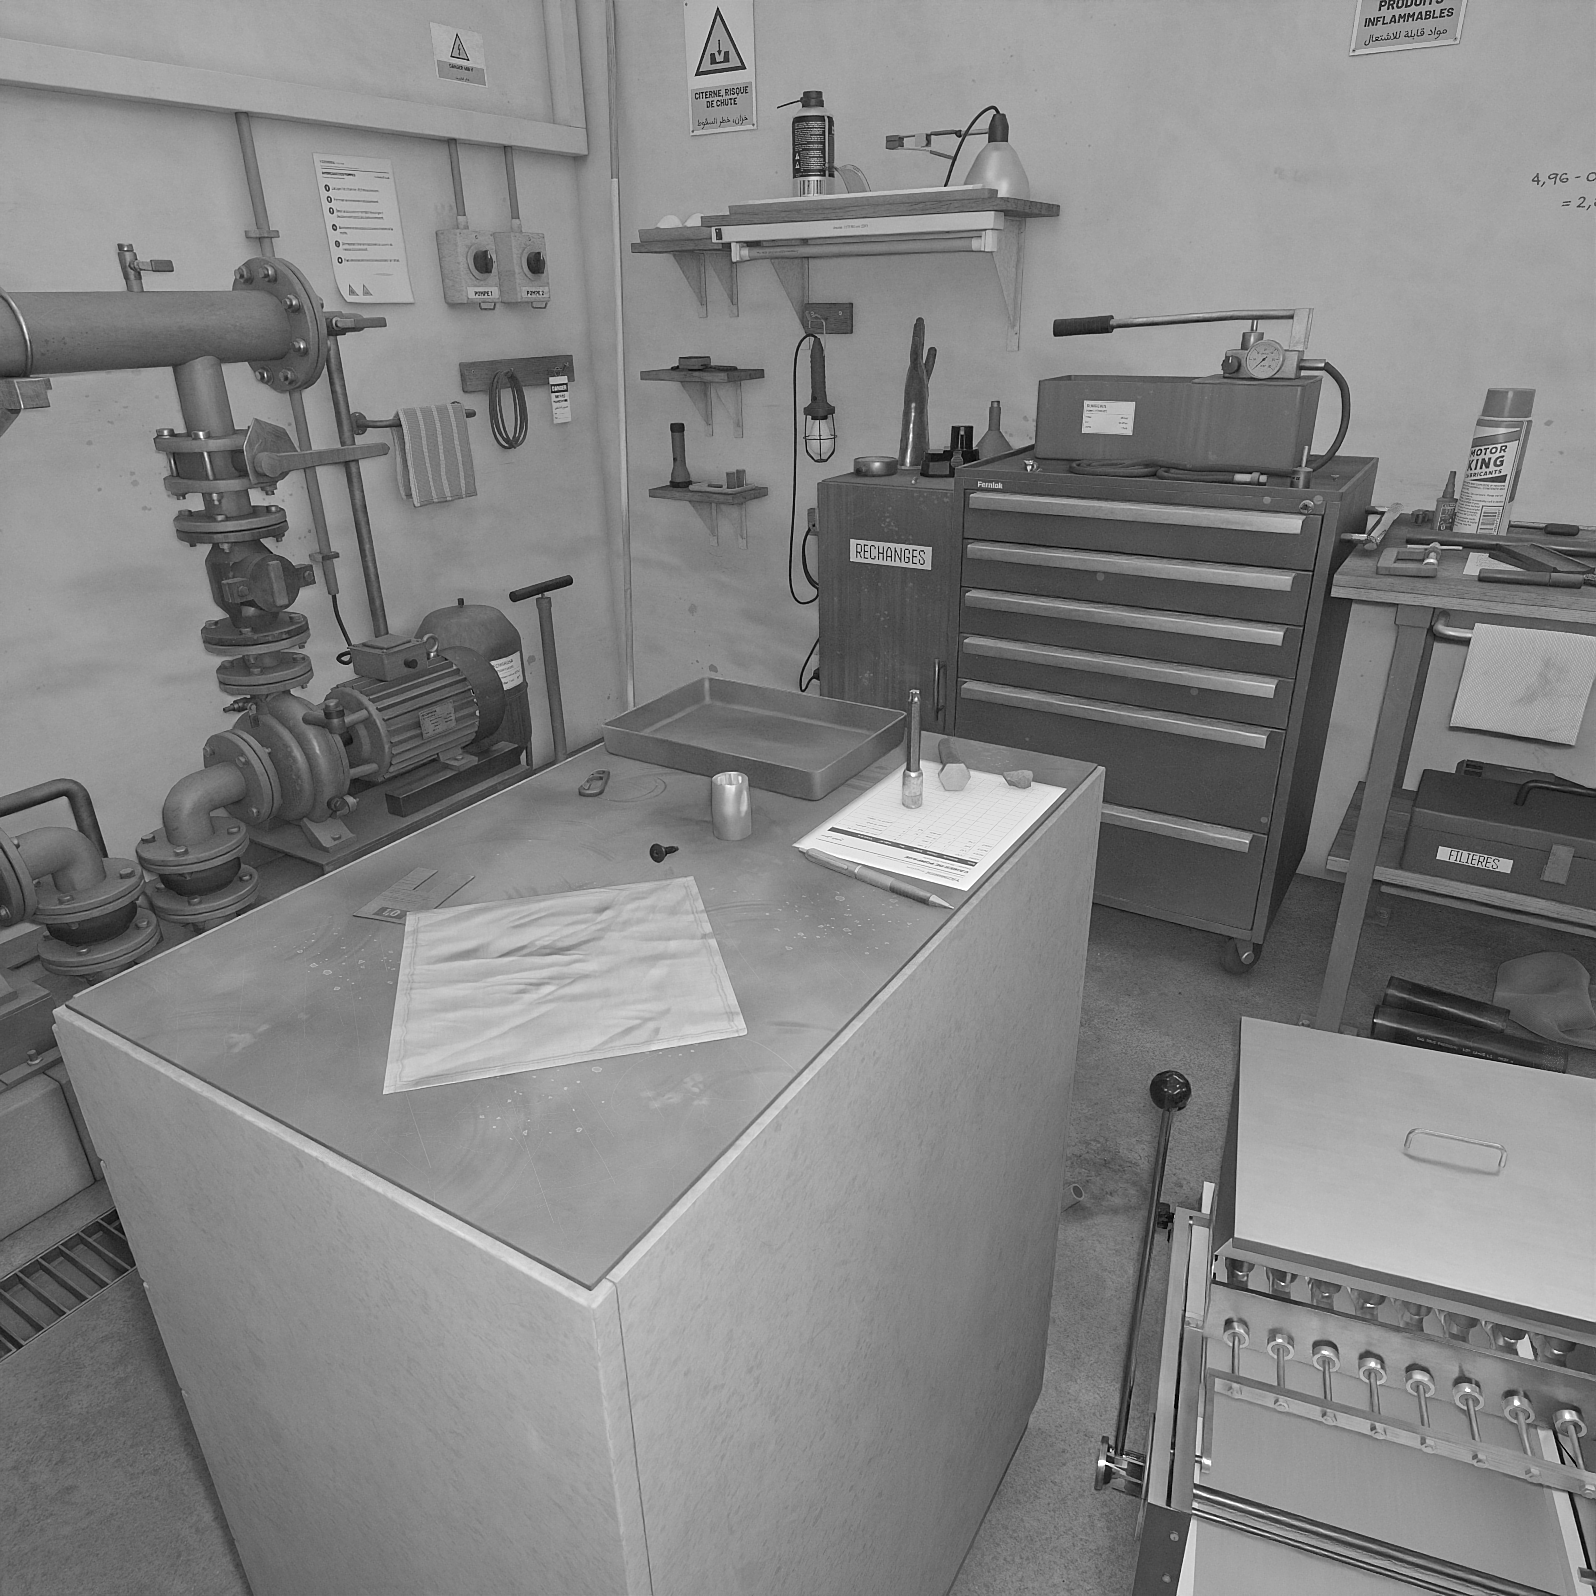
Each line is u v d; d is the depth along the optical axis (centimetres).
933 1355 93.6
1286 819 206.4
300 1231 61.8
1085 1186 175.2
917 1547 101.7
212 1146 63.9
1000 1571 122.7
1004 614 218.5
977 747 106.1
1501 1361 118.2
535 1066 62.8
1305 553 186.3
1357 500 199.2
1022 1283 115.7
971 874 82.9
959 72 242.9
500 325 290.9
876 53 250.5
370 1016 67.7
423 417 265.7
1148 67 224.3
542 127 282.0
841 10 251.1
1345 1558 104.3
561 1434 54.1
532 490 312.1
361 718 225.4
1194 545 195.1
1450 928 243.4
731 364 298.2
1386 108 207.0
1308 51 210.0
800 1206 64.6
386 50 248.6
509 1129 58.2
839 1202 69.4
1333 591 177.0
